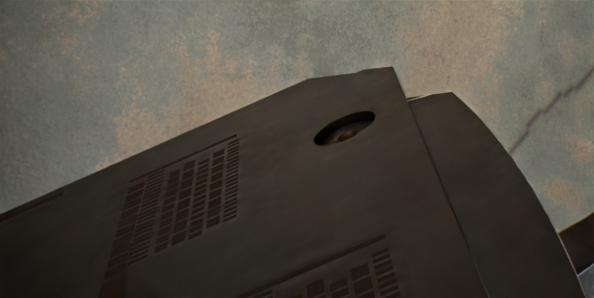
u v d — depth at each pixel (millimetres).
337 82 124
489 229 83
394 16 1347
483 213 86
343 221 91
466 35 1406
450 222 83
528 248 78
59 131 1140
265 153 113
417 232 83
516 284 75
